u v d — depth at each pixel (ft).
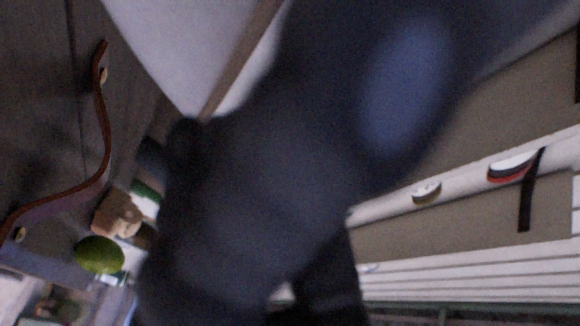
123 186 1.776
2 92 0.229
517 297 3.660
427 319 5.052
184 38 0.172
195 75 0.194
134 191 2.525
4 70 0.220
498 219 1.782
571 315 3.663
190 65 0.188
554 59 1.017
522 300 3.708
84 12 0.306
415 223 2.291
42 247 0.547
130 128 1.003
